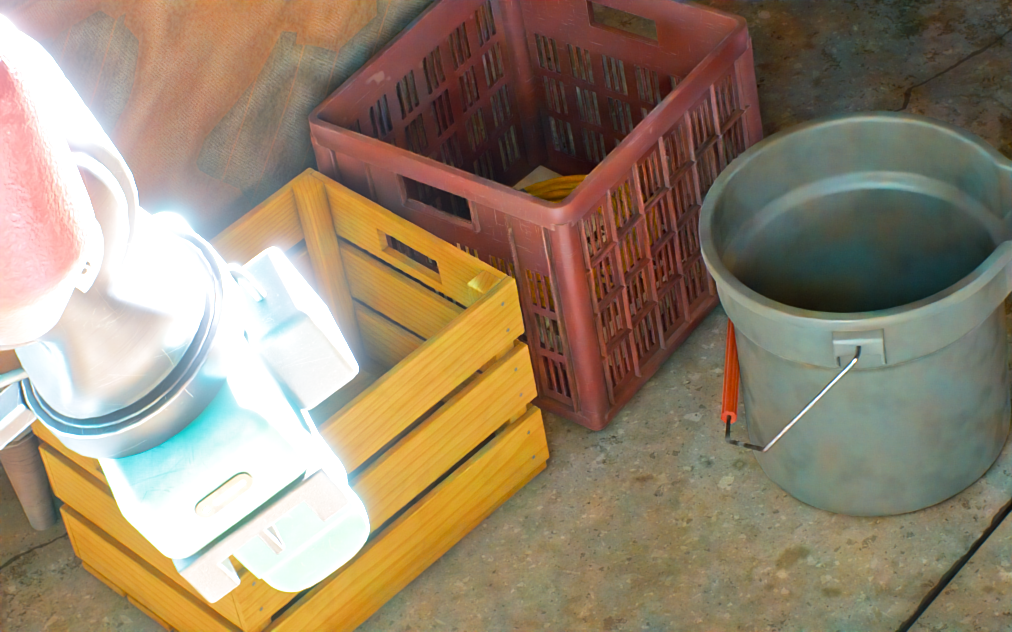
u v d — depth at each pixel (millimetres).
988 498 2705
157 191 2789
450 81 3025
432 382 2653
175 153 2791
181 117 2782
